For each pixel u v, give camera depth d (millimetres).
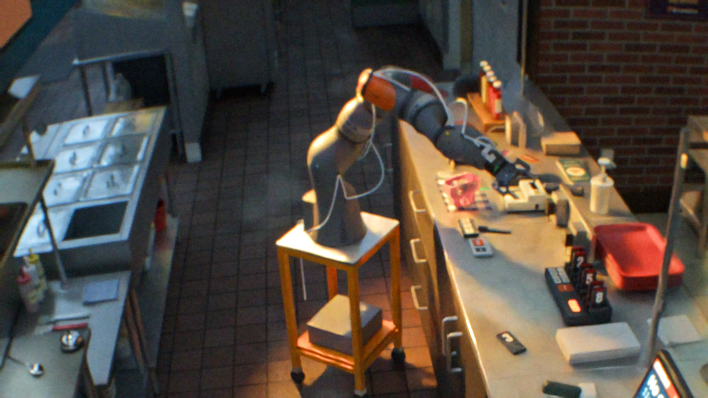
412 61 7348
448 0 6713
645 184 5022
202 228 5109
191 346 4213
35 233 3428
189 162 5849
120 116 4387
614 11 4259
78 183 3773
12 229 2589
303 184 5500
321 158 3209
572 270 2891
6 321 3037
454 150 2792
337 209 3373
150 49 5362
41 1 1554
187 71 5392
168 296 4558
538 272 2993
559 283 2868
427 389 3926
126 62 6129
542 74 4479
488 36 5270
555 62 4438
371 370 4037
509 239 3165
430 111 2839
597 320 2746
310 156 3236
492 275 2981
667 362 2052
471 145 2792
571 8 4230
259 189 5471
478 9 5442
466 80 4220
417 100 2863
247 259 4813
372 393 3913
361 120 3066
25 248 3336
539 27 4290
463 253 3094
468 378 2892
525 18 4015
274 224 5107
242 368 4071
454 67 7139
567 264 2932
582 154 3738
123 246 3359
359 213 3462
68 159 3999
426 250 3638
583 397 2338
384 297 4486
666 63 4494
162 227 4736
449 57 7071
